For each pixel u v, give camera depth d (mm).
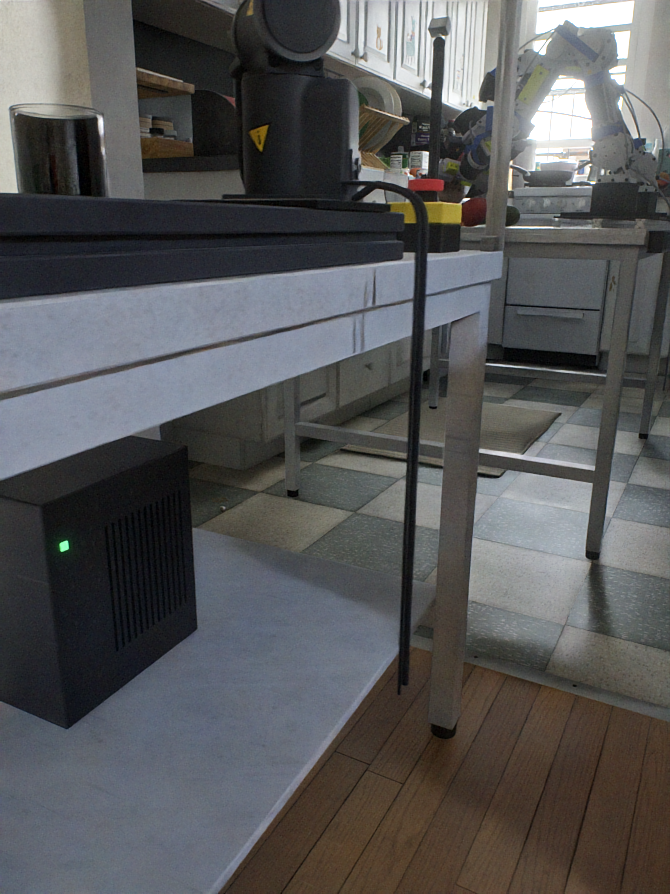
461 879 845
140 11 2169
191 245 389
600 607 1451
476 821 927
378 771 1010
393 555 1671
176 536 861
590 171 3653
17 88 1364
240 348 429
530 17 4286
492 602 1467
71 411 318
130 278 342
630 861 871
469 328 893
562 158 4328
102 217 321
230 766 698
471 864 865
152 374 362
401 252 635
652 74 3887
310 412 2372
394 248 619
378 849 884
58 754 711
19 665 753
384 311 614
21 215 284
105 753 713
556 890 832
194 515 1888
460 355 908
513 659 1274
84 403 325
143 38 2298
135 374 351
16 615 732
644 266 3600
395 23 3143
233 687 816
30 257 291
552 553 1689
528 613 1426
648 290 3615
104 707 781
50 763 699
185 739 733
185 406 390
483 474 2207
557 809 947
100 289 332
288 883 839
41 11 1290
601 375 2626
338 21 503
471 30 3933
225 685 820
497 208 868
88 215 314
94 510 734
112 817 636
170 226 362
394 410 2976
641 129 3978
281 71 508
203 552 1150
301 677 836
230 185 1994
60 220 301
